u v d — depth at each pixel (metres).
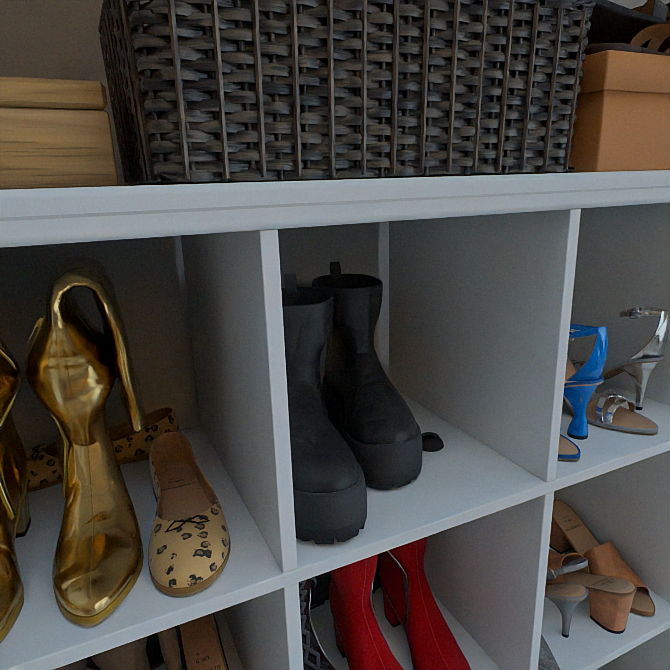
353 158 0.490
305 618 0.755
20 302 0.740
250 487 0.607
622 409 0.860
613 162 0.621
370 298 0.765
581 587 0.857
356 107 0.480
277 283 0.458
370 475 0.662
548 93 0.570
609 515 1.026
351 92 0.476
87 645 0.460
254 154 0.449
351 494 0.560
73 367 0.541
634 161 0.635
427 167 0.528
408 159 0.513
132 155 0.523
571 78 0.570
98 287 0.517
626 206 0.903
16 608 0.487
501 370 0.721
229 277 0.555
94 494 0.561
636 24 0.690
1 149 0.428
